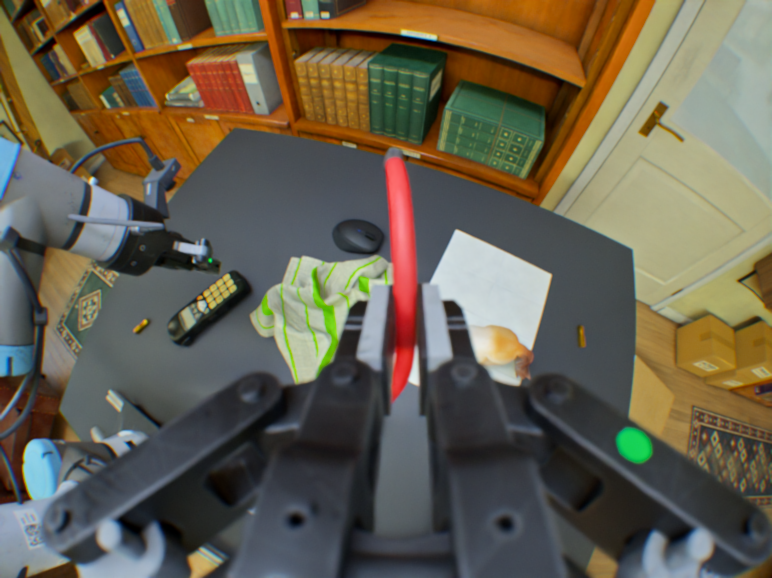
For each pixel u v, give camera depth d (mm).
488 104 722
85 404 363
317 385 53
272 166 620
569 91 658
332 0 496
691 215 844
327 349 425
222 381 418
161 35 625
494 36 522
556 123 744
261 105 868
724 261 886
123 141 187
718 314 1160
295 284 476
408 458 384
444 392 51
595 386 430
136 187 1769
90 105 1103
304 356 434
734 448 994
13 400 92
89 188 148
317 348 436
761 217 603
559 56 509
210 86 824
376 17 550
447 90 911
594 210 1121
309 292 423
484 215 572
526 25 598
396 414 412
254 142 661
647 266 1220
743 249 766
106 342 424
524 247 544
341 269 480
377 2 634
